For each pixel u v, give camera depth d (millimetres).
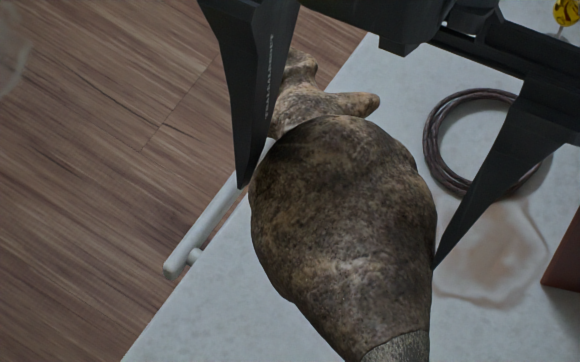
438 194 890
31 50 1842
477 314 858
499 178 520
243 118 548
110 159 1780
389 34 435
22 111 1804
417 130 909
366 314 520
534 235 881
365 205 546
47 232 1736
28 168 1771
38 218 1743
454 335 852
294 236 545
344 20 439
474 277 868
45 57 1838
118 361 1671
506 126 499
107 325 1689
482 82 925
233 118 549
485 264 871
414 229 547
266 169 566
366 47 933
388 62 929
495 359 846
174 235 1740
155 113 1809
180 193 1764
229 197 964
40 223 1741
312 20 1875
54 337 1680
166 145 1791
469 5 503
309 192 552
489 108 917
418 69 928
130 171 1774
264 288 860
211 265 865
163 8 1875
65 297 1702
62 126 1797
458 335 852
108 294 1705
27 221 1741
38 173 1769
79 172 1771
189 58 1845
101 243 1732
